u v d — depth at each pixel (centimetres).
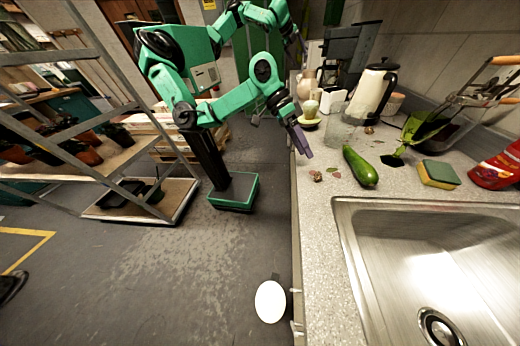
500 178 32.9
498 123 39.2
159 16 626.3
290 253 107.3
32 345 81.5
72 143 72.9
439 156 45.5
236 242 115.7
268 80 29.2
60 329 85.5
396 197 35.6
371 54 99.2
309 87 82.2
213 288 95.1
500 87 33.4
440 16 55.0
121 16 224.6
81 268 109.1
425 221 35.3
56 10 225.2
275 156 195.6
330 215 33.3
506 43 38.2
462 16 48.1
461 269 37.0
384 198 35.2
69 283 102.5
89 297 95.9
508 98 35.2
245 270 101.3
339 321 21.0
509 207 31.6
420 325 30.9
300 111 32.9
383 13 88.0
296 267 67.1
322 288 23.9
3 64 45.9
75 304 93.7
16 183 148.5
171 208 124.6
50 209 153.3
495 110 39.9
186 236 122.0
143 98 325.4
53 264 112.6
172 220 115.4
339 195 37.2
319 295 23.3
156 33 41.8
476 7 44.6
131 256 113.1
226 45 238.8
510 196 33.8
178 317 86.0
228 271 101.5
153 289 96.8
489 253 32.5
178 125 41.0
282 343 76.1
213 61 64.5
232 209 128.4
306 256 27.5
